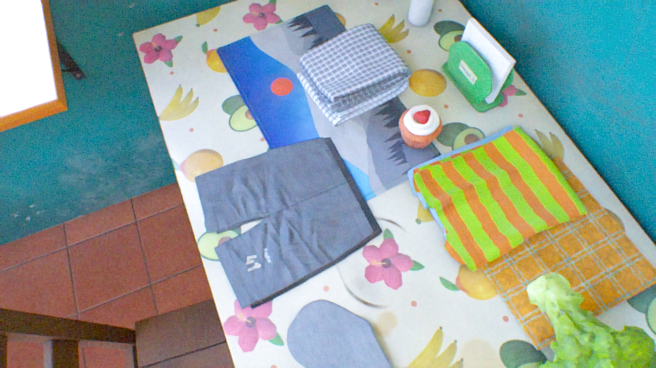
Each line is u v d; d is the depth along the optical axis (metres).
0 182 1.246
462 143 0.786
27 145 1.165
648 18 0.589
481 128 0.799
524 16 0.809
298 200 0.738
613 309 0.652
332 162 0.768
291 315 0.661
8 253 1.504
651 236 0.716
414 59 0.875
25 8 0.686
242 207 0.738
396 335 0.645
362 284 0.679
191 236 1.513
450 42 0.892
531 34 0.809
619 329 0.640
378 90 0.780
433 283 0.677
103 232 1.529
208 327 0.946
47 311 1.413
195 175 0.772
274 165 0.770
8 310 0.627
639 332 0.509
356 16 0.931
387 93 0.804
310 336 0.643
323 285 0.680
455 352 0.632
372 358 0.620
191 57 0.893
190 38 0.917
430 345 0.637
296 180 0.755
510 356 0.628
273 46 0.897
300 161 0.771
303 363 0.629
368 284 0.679
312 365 0.627
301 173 0.761
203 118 0.826
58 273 1.468
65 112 1.119
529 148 0.736
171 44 0.911
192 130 0.814
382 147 0.784
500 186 0.719
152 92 0.856
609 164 0.745
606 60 0.675
